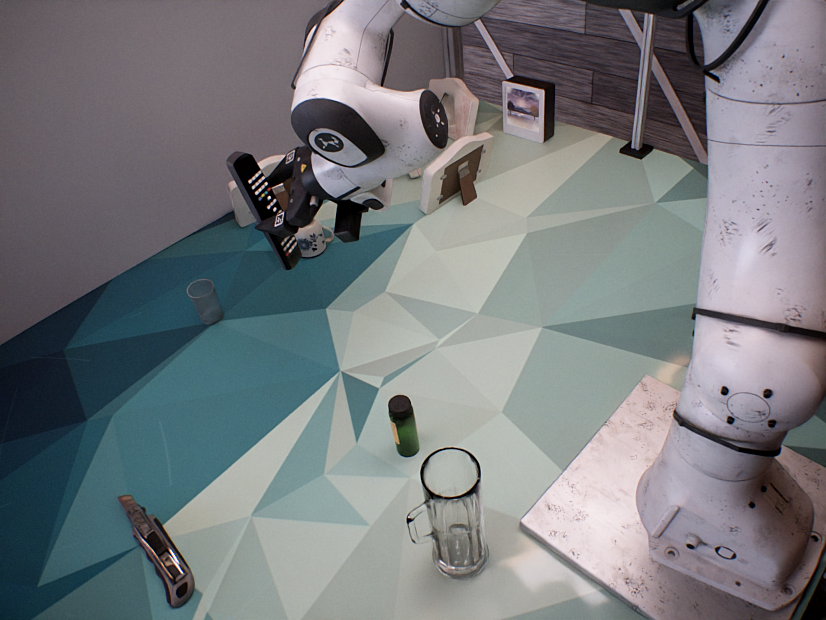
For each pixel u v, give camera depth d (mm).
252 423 884
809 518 586
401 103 637
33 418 935
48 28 939
